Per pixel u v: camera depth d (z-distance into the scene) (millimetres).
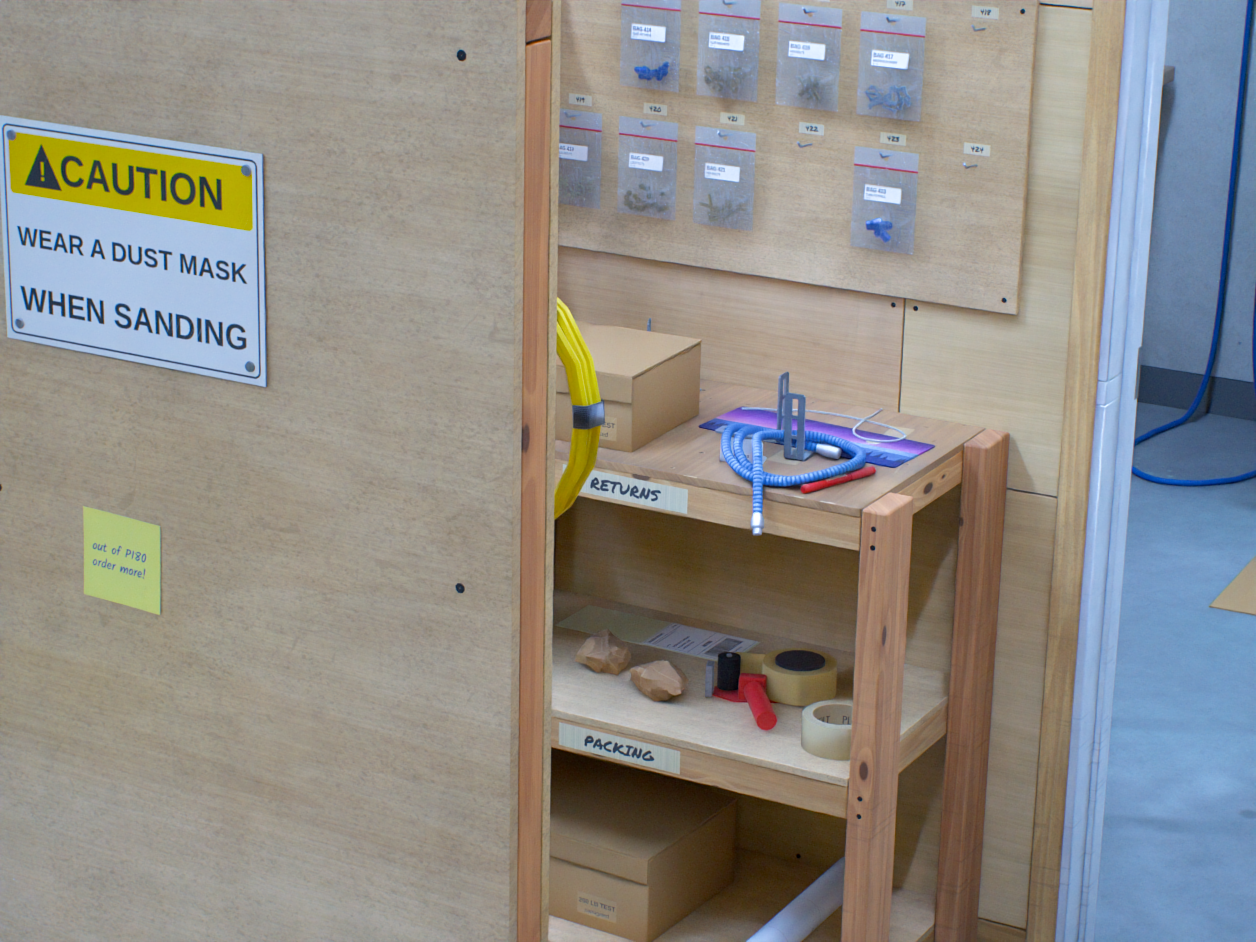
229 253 2144
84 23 2156
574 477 2181
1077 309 4086
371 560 2160
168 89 2134
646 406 4086
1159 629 5925
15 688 2380
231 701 2267
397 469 2125
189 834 2328
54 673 2353
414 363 2091
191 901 2347
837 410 4285
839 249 4244
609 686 4281
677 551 4543
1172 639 5873
